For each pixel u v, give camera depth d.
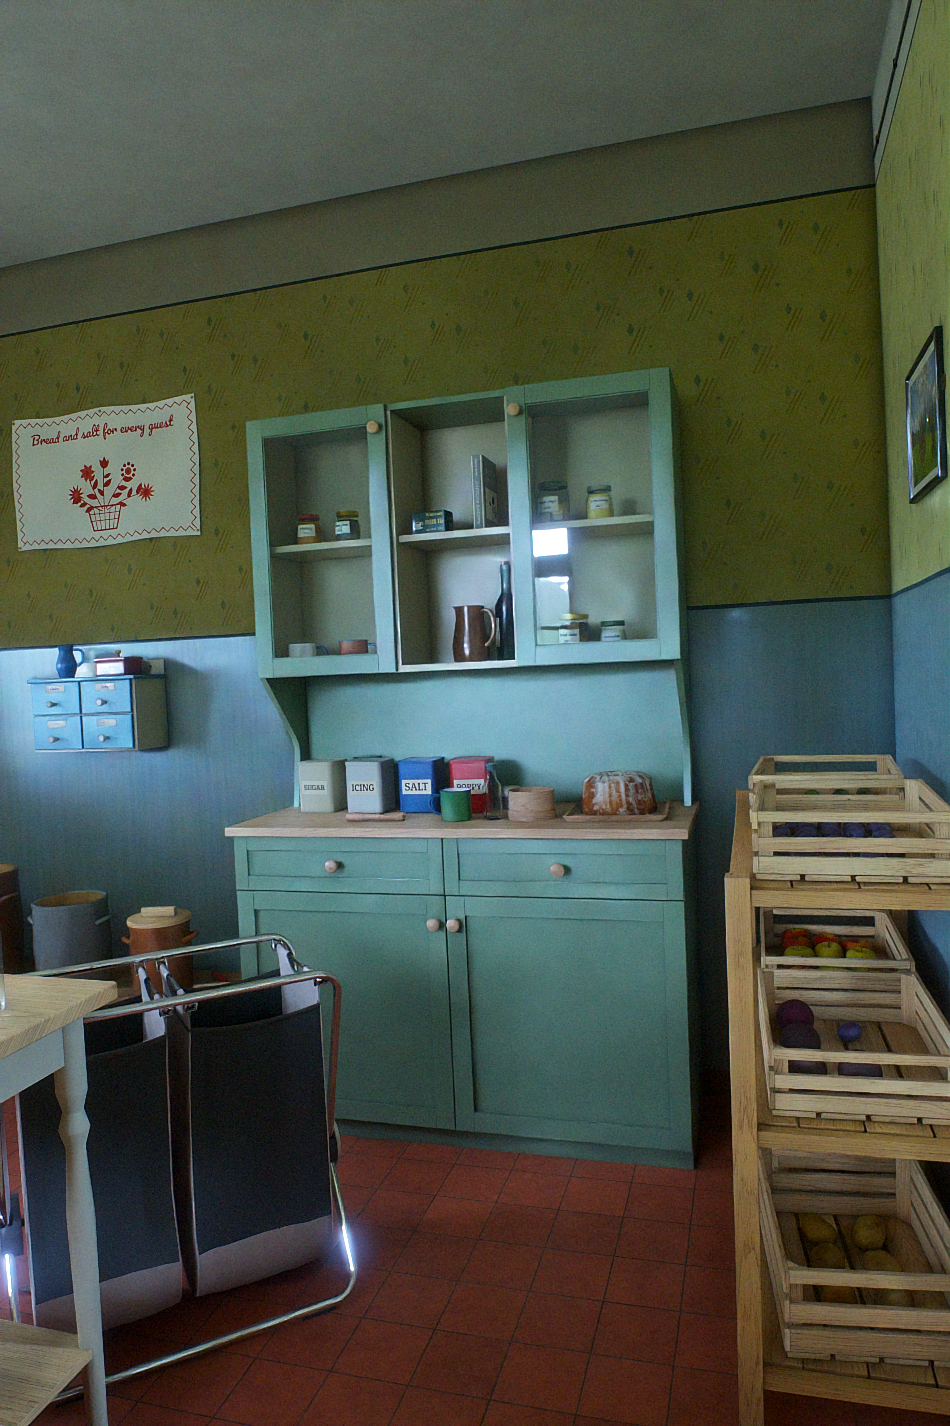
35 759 3.345
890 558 2.534
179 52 2.207
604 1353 1.717
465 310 2.837
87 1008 1.454
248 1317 1.858
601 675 2.744
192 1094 1.784
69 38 2.135
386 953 2.495
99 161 2.657
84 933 2.962
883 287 2.452
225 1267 1.812
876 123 2.432
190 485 3.115
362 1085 2.532
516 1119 2.408
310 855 2.543
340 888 2.515
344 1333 1.801
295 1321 1.841
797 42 2.268
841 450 2.564
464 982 2.430
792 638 2.622
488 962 2.418
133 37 2.145
